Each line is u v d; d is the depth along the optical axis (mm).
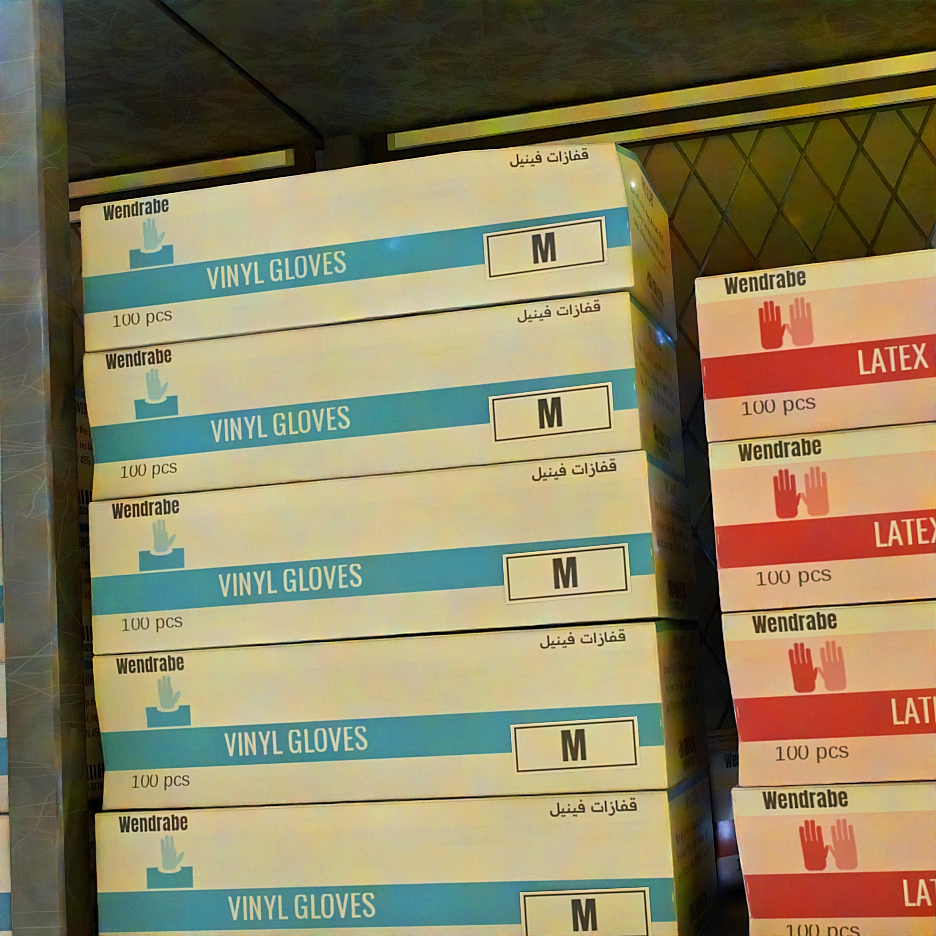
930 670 589
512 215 654
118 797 673
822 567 602
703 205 1094
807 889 595
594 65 1017
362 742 646
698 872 673
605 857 614
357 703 648
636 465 628
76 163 1145
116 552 681
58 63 717
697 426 1080
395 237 665
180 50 952
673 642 661
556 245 646
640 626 620
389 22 930
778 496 609
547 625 644
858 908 589
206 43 948
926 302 603
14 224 695
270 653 660
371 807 640
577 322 641
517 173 656
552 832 621
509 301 650
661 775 613
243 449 674
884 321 607
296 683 655
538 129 1087
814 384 611
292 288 674
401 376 659
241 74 998
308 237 675
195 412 682
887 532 598
